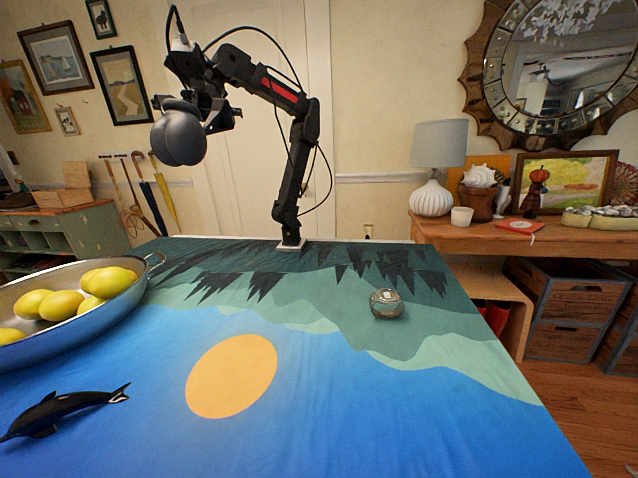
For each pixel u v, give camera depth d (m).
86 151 1.671
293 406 0.287
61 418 0.286
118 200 1.784
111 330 0.431
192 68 0.407
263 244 0.786
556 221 1.009
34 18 1.381
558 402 0.979
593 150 1.008
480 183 1.011
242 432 0.263
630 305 0.981
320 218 1.493
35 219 1.490
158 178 1.545
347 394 0.298
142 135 1.537
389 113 1.216
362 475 0.223
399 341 0.373
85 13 1.316
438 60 1.094
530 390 0.289
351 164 1.351
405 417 0.269
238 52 0.489
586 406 0.957
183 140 0.342
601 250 0.932
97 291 0.406
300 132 0.632
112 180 1.638
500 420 0.260
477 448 0.238
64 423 0.281
